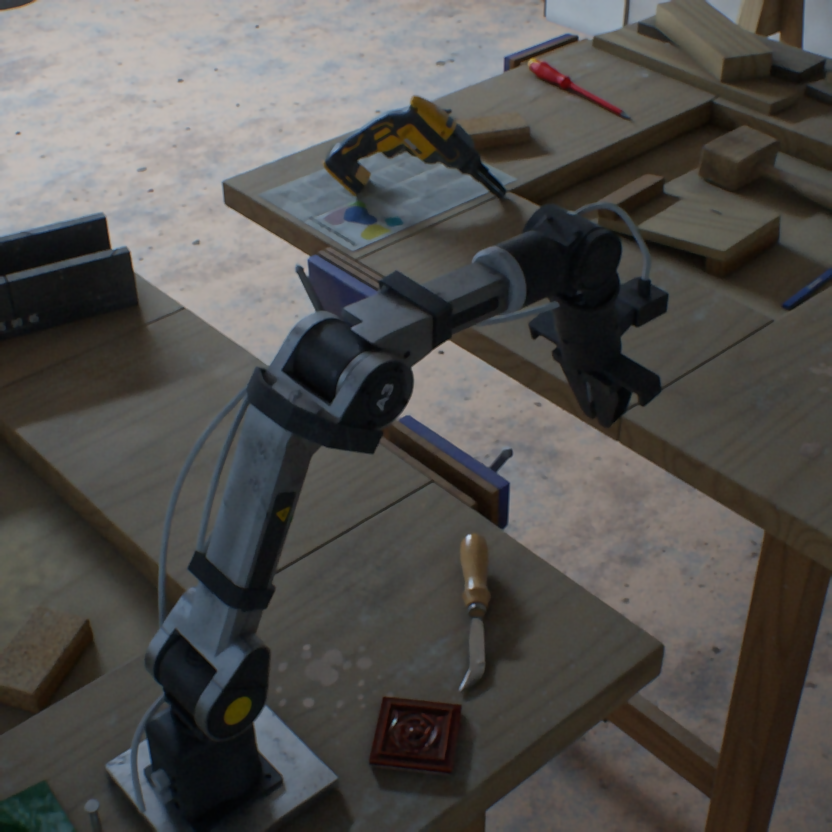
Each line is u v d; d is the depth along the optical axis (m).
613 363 1.225
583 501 2.746
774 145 2.152
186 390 1.648
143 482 1.507
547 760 1.233
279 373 1.028
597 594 2.530
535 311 1.167
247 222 3.722
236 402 1.057
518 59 2.485
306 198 2.046
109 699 1.252
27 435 1.580
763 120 2.251
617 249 1.140
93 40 4.834
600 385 1.233
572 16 4.812
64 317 1.766
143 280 1.861
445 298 1.050
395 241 1.938
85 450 1.555
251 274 3.496
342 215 2.001
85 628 1.356
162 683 1.108
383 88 4.448
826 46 4.088
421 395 3.052
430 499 1.475
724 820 1.990
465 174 2.102
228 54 4.707
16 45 4.808
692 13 2.464
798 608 1.677
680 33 2.435
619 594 2.529
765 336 1.723
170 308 1.801
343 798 1.158
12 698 1.293
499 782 1.186
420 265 1.881
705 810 2.136
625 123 2.245
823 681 2.348
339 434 0.987
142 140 4.157
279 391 1.015
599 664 1.277
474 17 4.957
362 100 4.372
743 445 1.543
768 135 2.256
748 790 1.914
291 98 4.394
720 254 1.905
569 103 2.313
